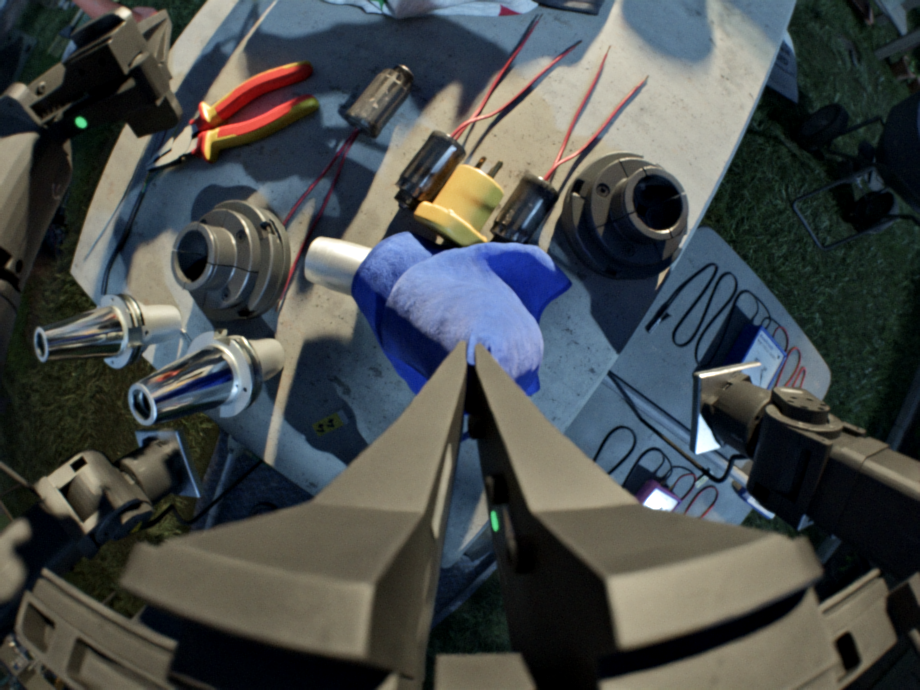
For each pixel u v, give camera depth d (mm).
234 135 241
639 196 224
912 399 1036
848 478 118
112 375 1053
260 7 233
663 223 225
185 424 1082
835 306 1015
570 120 259
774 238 945
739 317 472
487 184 224
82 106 68
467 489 306
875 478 102
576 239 246
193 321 283
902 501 82
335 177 262
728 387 269
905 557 70
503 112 258
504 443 58
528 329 155
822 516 130
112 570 1237
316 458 303
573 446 57
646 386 487
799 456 159
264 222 238
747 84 246
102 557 1239
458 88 255
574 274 278
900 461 99
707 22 235
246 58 244
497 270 243
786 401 182
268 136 259
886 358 1018
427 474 51
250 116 255
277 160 262
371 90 226
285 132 258
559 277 255
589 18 241
